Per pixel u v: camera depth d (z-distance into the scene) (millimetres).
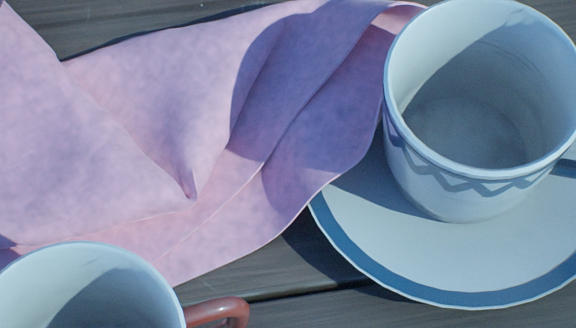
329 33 419
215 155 406
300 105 406
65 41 436
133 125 417
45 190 398
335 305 395
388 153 387
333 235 391
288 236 405
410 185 383
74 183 396
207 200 407
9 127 411
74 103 408
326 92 409
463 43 393
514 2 373
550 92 387
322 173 392
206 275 399
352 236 393
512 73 399
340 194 401
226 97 409
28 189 400
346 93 409
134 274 349
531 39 381
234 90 411
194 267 399
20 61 412
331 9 425
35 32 423
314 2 430
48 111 410
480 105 417
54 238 393
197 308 342
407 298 397
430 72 403
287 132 407
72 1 443
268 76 425
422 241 398
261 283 398
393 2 406
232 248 402
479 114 415
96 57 424
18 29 418
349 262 402
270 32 423
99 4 443
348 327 392
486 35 389
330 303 396
